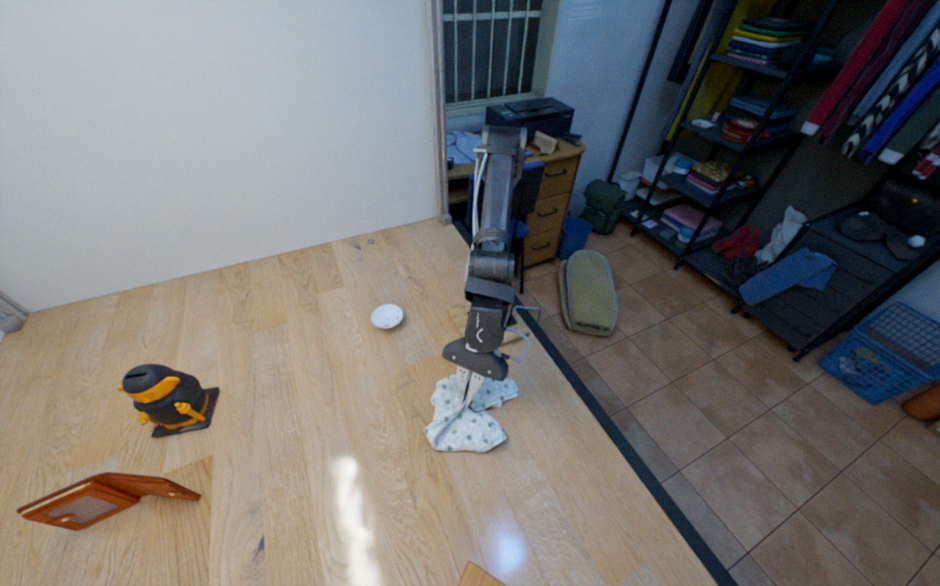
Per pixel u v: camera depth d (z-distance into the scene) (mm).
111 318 846
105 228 803
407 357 793
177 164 782
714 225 2399
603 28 1906
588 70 2034
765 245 2334
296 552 540
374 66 821
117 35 621
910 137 1347
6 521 557
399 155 989
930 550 1329
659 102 2454
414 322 865
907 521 1394
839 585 1248
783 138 1945
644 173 2602
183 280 943
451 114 1835
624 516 587
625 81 2204
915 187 1564
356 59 797
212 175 825
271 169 871
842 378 1846
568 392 744
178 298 897
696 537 572
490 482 617
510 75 3716
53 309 860
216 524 563
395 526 568
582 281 2052
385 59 821
